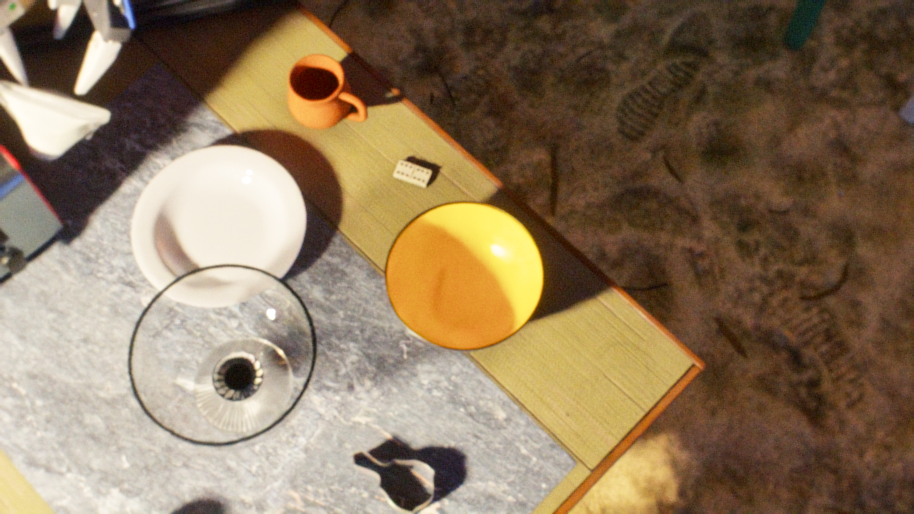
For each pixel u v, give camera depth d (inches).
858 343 90.72
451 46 101.26
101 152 64.28
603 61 100.58
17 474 57.58
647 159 97.03
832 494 86.20
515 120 98.54
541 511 56.66
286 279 61.33
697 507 85.96
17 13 46.00
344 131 64.66
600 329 60.15
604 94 99.30
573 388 58.97
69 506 56.93
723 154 97.02
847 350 90.45
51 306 60.88
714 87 99.51
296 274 61.43
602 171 96.72
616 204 95.50
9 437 58.26
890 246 93.70
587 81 99.88
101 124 64.94
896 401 88.93
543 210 95.31
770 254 93.66
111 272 61.57
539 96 99.42
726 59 100.59
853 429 88.10
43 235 60.33
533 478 57.24
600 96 99.24
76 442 58.13
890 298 92.04
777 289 92.48
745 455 87.48
